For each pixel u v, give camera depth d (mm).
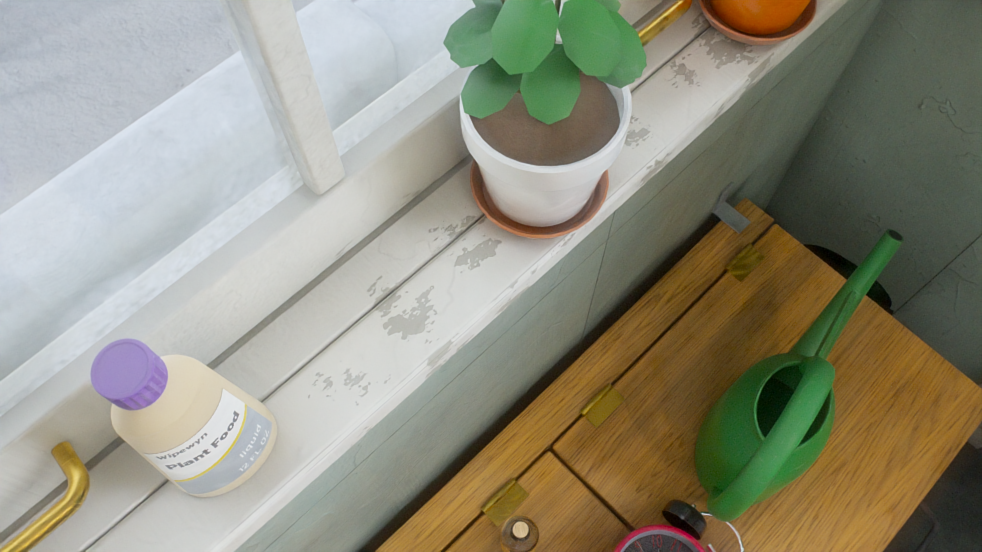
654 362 970
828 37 877
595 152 429
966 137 1010
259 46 322
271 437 427
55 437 391
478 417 879
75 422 395
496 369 792
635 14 555
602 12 347
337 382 451
